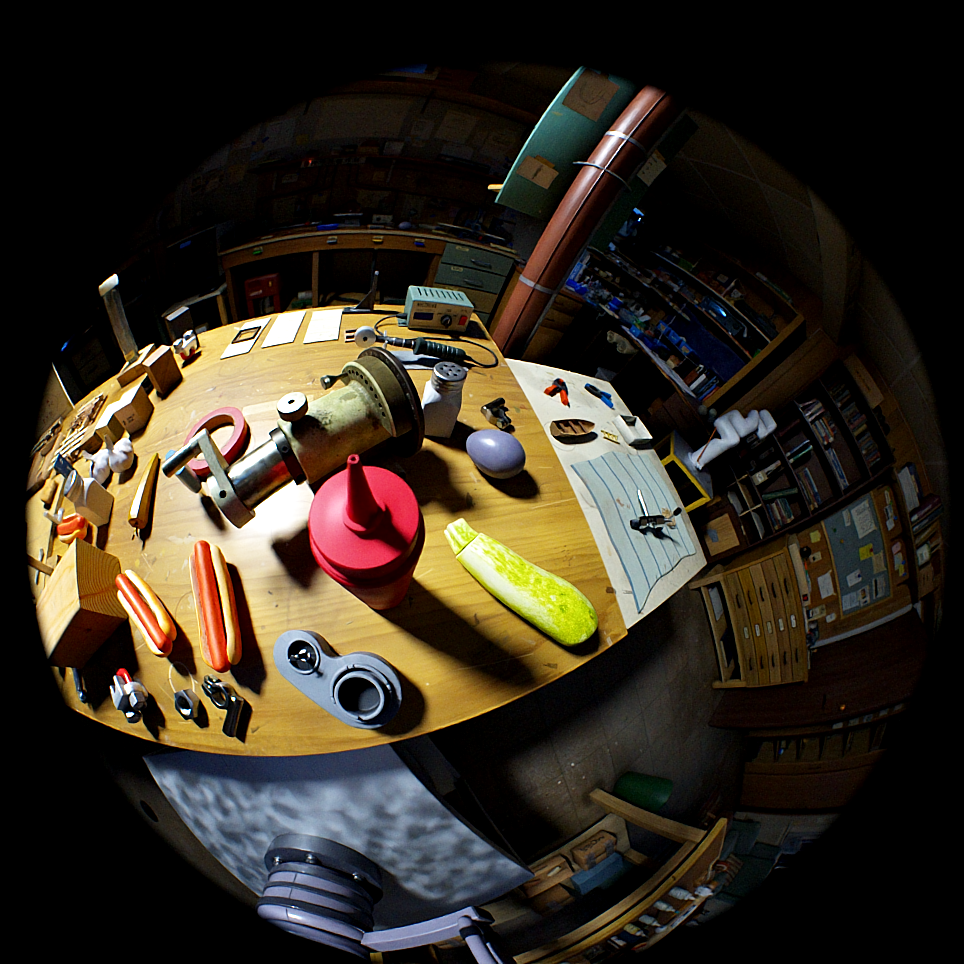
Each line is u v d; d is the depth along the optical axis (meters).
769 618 0.975
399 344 0.342
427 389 0.275
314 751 0.139
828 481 0.791
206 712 0.101
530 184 0.217
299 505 0.234
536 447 0.393
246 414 0.242
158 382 0.150
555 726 0.915
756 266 0.651
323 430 0.176
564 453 0.443
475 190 0.819
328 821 0.151
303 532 0.226
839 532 0.722
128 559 0.100
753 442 1.236
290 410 0.143
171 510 0.156
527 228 1.212
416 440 0.235
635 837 0.609
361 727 0.150
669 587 0.410
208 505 0.185
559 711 0.954
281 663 0.147
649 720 1.055
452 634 0.241
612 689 1.079
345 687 0.163
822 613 0.672
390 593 0.128
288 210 0.478
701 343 1.462
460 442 0.344
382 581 0.098
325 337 0.344
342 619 0.209
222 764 0.121
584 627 0.233
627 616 0.348
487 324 1.686
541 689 0.979
